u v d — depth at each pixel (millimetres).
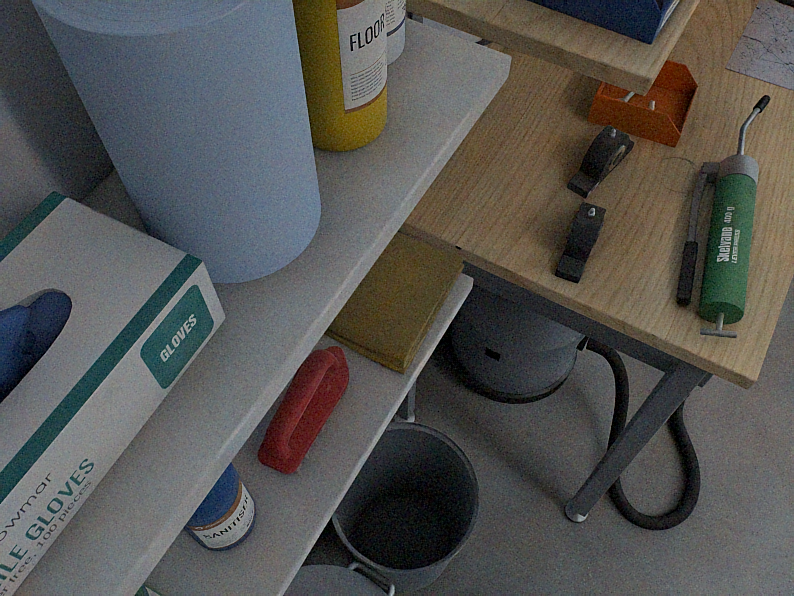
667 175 1137
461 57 632
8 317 380
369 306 890
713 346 972
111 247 436
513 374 1725
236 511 692
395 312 885
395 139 579
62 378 389
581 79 1257
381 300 895
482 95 607
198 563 748
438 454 1527
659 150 1166
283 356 474
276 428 740
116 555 407
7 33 438
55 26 340
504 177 1137
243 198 435
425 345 885
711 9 1356
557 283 1028
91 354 396
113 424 415
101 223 446
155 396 445
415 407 1894
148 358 419
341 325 879
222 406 455
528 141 1179
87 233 442
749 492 1770
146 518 417
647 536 1714
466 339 1734
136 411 432
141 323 407
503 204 1108
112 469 433
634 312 1002
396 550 1695
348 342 878
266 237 474
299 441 781
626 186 1125
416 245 944
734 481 1785
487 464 1810
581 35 754
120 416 418
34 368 392
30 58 459
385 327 873
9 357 391
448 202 1111
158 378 439
